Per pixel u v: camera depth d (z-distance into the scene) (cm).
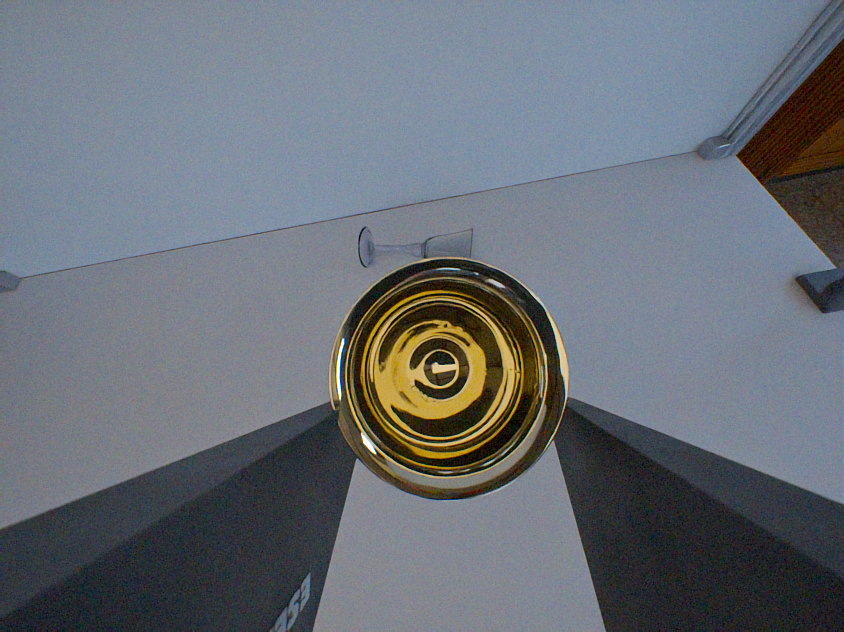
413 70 37.6
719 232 48.8
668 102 47.0
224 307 50.4
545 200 54.5
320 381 43.7
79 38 30.4
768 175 142.6
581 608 31.3
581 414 7.8
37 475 41.4
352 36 33.7
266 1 30.3
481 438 10.1
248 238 56.4
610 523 6.3
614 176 55.6
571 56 39.1
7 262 53.2
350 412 8.7
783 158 135.8
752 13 38.2
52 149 38.7
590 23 36.3
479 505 35.8
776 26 40.0
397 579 33.5
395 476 8.4
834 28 38.7
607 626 6.5
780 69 44.6
